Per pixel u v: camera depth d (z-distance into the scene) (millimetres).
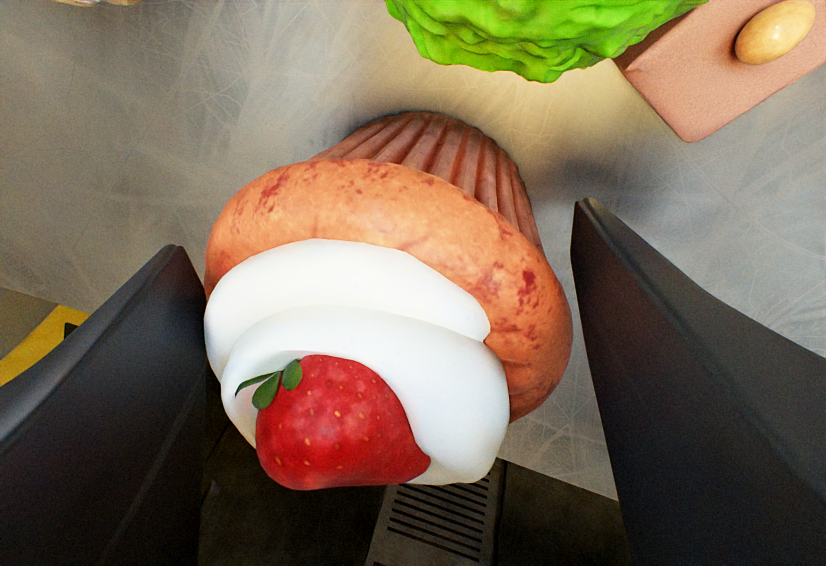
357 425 68
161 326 74
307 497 1167
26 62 126
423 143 87
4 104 138
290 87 112
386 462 76
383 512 1185
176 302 79
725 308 53
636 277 60
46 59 124
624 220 115
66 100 131
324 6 98
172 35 110
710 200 106
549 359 82
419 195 69
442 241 69
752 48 71
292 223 71
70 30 117
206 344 85
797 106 91
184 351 80
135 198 152
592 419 174
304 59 107
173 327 77
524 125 105
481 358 71
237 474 1164
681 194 107
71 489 57
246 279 73
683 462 55
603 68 93
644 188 108
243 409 82
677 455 56
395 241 68
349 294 67
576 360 154
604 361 74
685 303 55
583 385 162
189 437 80
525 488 1314
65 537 56
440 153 88
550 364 84
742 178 101
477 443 74
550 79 58
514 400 89
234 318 76
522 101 101
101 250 176
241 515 1108
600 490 209
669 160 102
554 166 110
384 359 66
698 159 101
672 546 61
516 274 72
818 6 72
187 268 84
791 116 92
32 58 125
